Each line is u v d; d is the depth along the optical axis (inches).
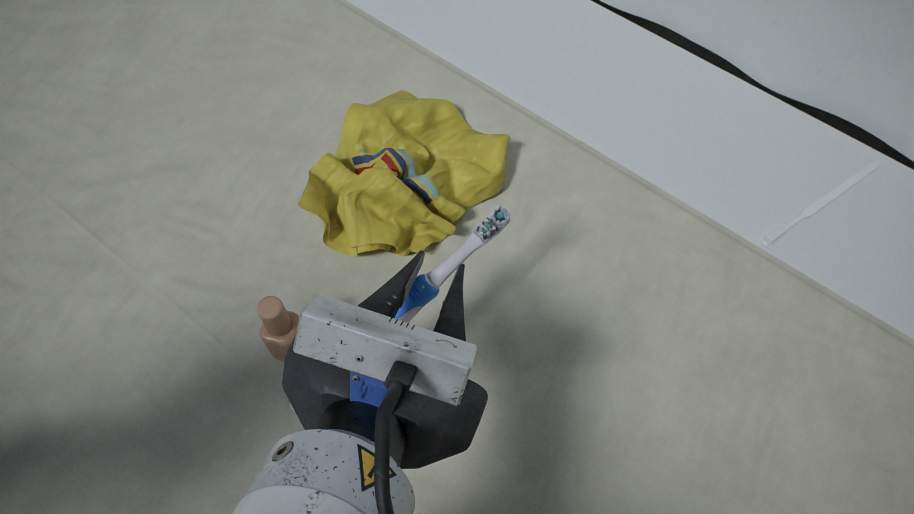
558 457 22.41
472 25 32.18
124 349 23.85
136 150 28.06
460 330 17.47
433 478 21.98
